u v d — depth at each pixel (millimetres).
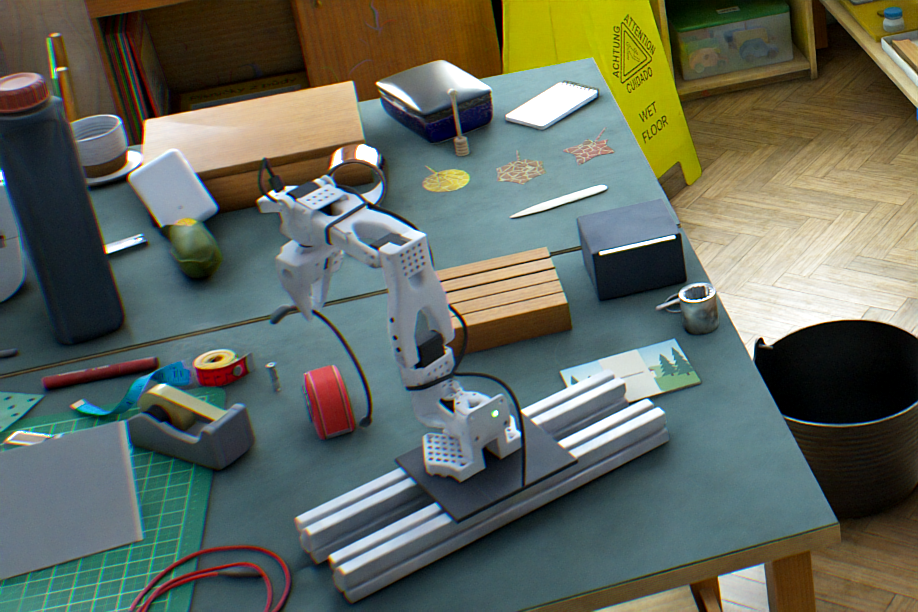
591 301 2266
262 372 2166
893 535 2967
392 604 1761
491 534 1850
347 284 2349
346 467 1976
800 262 3813
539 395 2079
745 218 4011
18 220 2186
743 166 4248
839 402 3215
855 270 3767
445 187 2587
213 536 1879
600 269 2242
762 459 1937
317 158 2576
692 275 2308
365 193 2572
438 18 4195
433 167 2651
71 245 2200
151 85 4126
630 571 1782
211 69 4480
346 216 1869
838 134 4372
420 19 4182
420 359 1868
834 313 3616
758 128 4434
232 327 2280
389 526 1804
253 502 1929
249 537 1874
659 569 1781
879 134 4356
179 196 2482
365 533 1845
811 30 4619
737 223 3991
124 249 2481
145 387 2153
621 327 2204
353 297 2321
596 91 2836
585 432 1930
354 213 1879
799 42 4725
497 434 1871
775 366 3133
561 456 1883
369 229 1873
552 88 2861
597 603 1767
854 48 4852
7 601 1800
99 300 2245
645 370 2105
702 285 2191
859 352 3184
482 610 1744
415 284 1849
